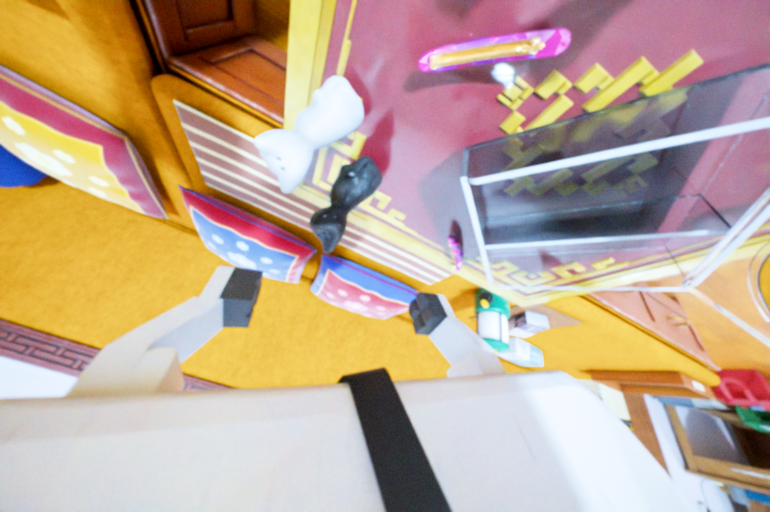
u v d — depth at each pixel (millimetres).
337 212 192
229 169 547
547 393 78
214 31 509
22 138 473
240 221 627
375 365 992
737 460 2121
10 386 632
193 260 888
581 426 72
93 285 732
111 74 414
